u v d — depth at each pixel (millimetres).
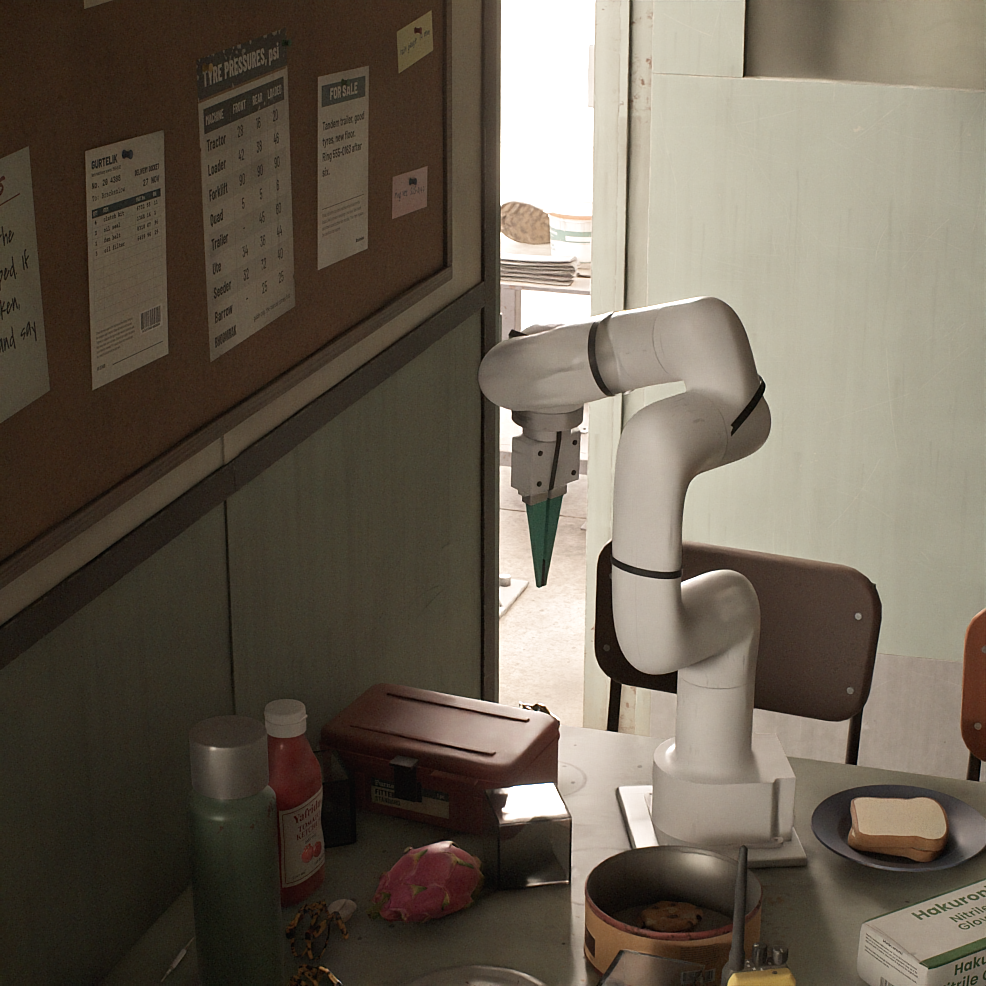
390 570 2665
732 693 2154
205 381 2061
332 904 2066
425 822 2260
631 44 3681
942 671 3855
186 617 2105
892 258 3635
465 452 2903
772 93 3597
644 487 2011
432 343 2709
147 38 1863
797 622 2755
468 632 3004
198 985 1957
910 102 3540
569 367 2121
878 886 2134
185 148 1962
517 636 4606
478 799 2220
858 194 3615
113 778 1986
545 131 10634
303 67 2202
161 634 2054
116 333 1871
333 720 2307
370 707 2339
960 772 3910
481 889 2081
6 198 1665
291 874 2079
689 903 2068
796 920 2073
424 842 2224
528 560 5034
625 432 2025
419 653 2808
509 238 5418
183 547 2082
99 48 1782
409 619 2755
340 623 2517
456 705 2341
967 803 2303
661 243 3735
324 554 2445
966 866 2171
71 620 1875
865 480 3778
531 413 2245
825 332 3709
